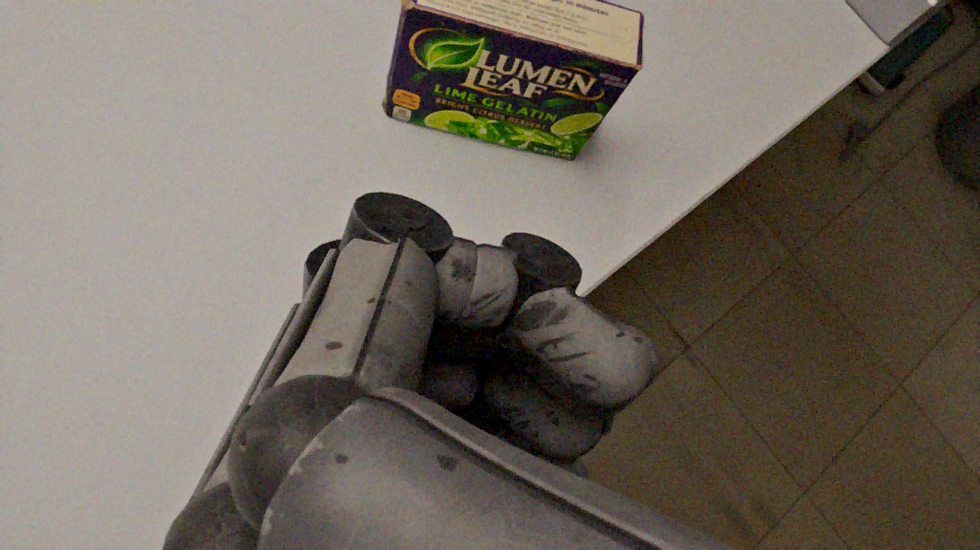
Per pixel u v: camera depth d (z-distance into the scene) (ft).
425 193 0.975
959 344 4.496
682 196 1.078
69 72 0.909
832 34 1.284
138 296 0.837
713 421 3.892
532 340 0.317
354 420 0.187
